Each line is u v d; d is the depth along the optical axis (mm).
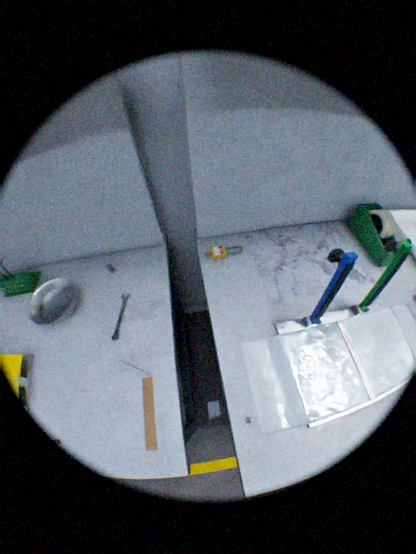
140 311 538
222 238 682
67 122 334
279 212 647
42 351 476
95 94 307
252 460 347
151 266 623
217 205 584
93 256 656
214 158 466
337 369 426
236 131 421
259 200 594
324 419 371
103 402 413
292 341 468
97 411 402
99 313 537
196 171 486
